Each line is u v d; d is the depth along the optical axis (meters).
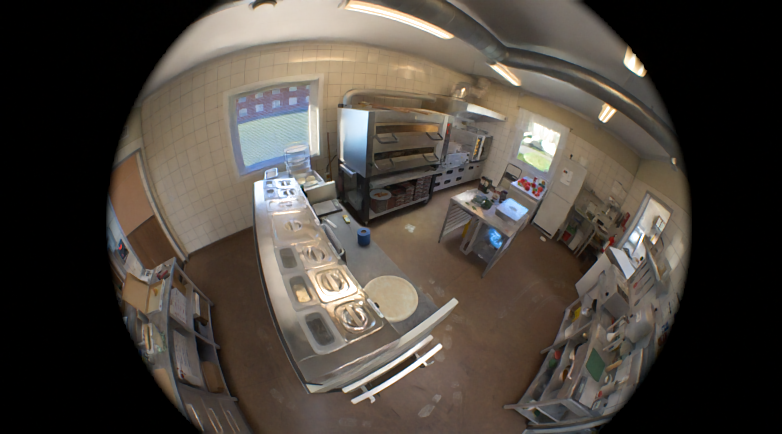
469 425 0.808
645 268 0.576
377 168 2.175
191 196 1.423
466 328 1.707
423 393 1.138
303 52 1.428
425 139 2.478
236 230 2.253
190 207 1.465
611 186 1.932
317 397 0.972
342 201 3.339
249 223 2.382
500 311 1.868
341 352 0.462
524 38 0.701
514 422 0.711
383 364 0.930
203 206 1.647
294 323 0.486
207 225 1.809
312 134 2.355
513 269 2.417
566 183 2.480
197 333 0.716
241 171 1.959
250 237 2.337
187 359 0.402
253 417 0.522
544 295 2.023
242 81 1.177
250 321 1.380
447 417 0.914
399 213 3.217
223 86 1.021
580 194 2.670
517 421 0.709
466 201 2.234
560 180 2.569
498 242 2.466
